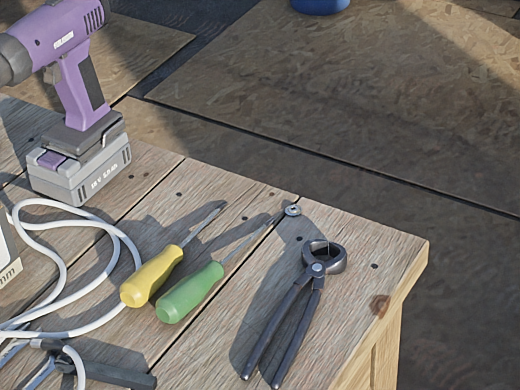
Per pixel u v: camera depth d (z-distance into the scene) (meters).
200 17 3.277
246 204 1.134
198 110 2.798
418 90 2.832
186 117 2.772
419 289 2.169
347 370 0.940
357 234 1.082
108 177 1.174
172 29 3.198
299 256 1.057
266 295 1.011
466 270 2.212
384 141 2.634
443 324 2.080
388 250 1.059
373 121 2.713
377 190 2.462
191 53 3.083
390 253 1.055
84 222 1.108
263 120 2.742
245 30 3.171
